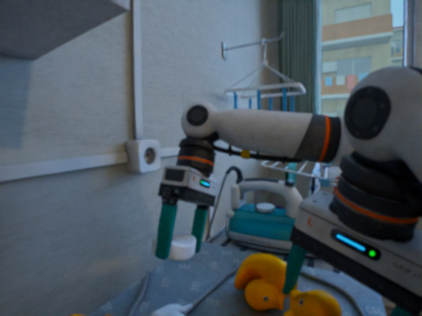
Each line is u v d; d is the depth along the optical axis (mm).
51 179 368
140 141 493
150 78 566
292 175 1244
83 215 423
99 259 456
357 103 147
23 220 331
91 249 440
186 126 361
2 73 297
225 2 924
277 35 1553
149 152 537
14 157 318
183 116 367
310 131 312
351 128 153
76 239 411
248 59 1194
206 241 546
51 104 362
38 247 351
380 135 132
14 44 263
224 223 1008
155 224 609
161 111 610
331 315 202
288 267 238
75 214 409
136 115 517
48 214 365
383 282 155
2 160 304
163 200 313
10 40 251
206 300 328
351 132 153
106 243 471
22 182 329
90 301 437
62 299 386
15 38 247
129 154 501
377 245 155
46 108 355
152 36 561
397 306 162
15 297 320
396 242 148
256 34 1308
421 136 108
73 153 402
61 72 372
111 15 215
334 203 181
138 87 517
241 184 562
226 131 348
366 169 147
